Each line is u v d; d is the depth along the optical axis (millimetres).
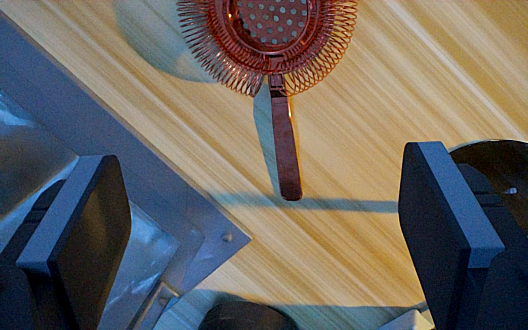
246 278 343
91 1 278
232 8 254
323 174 291
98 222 101
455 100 252
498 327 64
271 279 338
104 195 105
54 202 96
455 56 243
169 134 305
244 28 262
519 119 249
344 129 275
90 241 96
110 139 311
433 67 248
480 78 245
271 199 308
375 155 277
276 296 343
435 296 92
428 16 238
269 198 308
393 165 277
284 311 348
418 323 307
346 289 325
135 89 297
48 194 106
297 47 251
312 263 323
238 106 285
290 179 295
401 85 256
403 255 302
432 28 240
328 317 340
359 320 334
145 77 291
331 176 290
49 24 291
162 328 389
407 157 109
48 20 290
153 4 270
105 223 105
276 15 254
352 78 261
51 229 89
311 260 322
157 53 282
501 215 91
